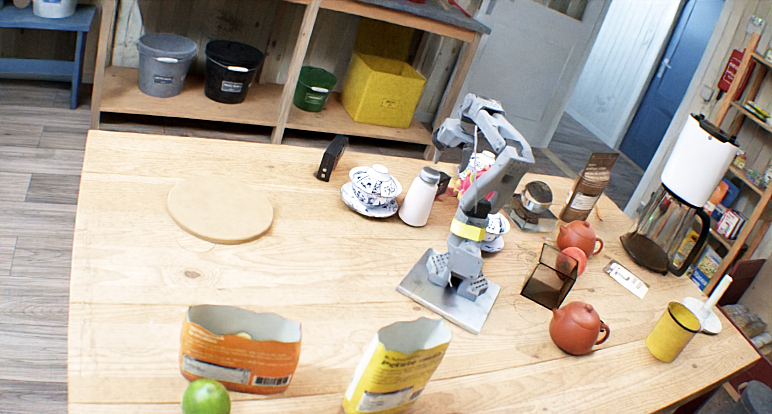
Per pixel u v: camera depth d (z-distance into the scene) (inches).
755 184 89.83
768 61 86.19
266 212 35.11
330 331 28.59
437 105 146.86
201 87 109.97
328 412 23.95
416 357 22.19
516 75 143.80
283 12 113.32
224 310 22.59
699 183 42.34
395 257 36.40
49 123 88.18
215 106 104.23
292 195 38.77
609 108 199.16
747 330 85.67
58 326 54.27
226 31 113.28
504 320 34.21
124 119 98.32
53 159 79.80
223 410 19.92
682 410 45.52
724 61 104.73
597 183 48.24
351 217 38.84
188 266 29.04
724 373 36.52
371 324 30.10
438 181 39.49
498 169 31.80
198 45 112.87
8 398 43.68
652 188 124.95
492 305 34.57
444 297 33.63
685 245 110.59
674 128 118.64
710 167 41.32
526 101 150.34
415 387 23.93
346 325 29.39
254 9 112.73
